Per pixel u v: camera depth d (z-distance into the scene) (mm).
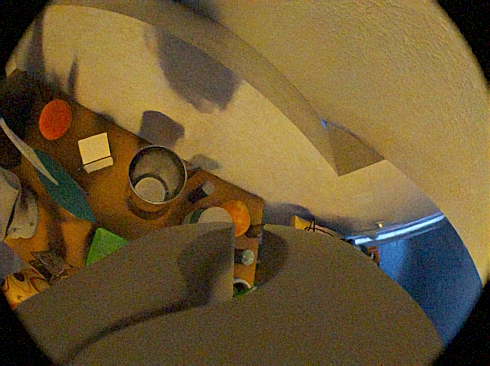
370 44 70
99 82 171
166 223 308
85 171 209
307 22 105
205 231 54
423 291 1282
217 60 163
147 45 132
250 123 259
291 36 157
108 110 241
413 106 79
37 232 87
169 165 244
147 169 258
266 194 505
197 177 397
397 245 2873
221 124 270
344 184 377
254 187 473
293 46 182
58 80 118
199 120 266
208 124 273
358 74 129
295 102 305
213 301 57
